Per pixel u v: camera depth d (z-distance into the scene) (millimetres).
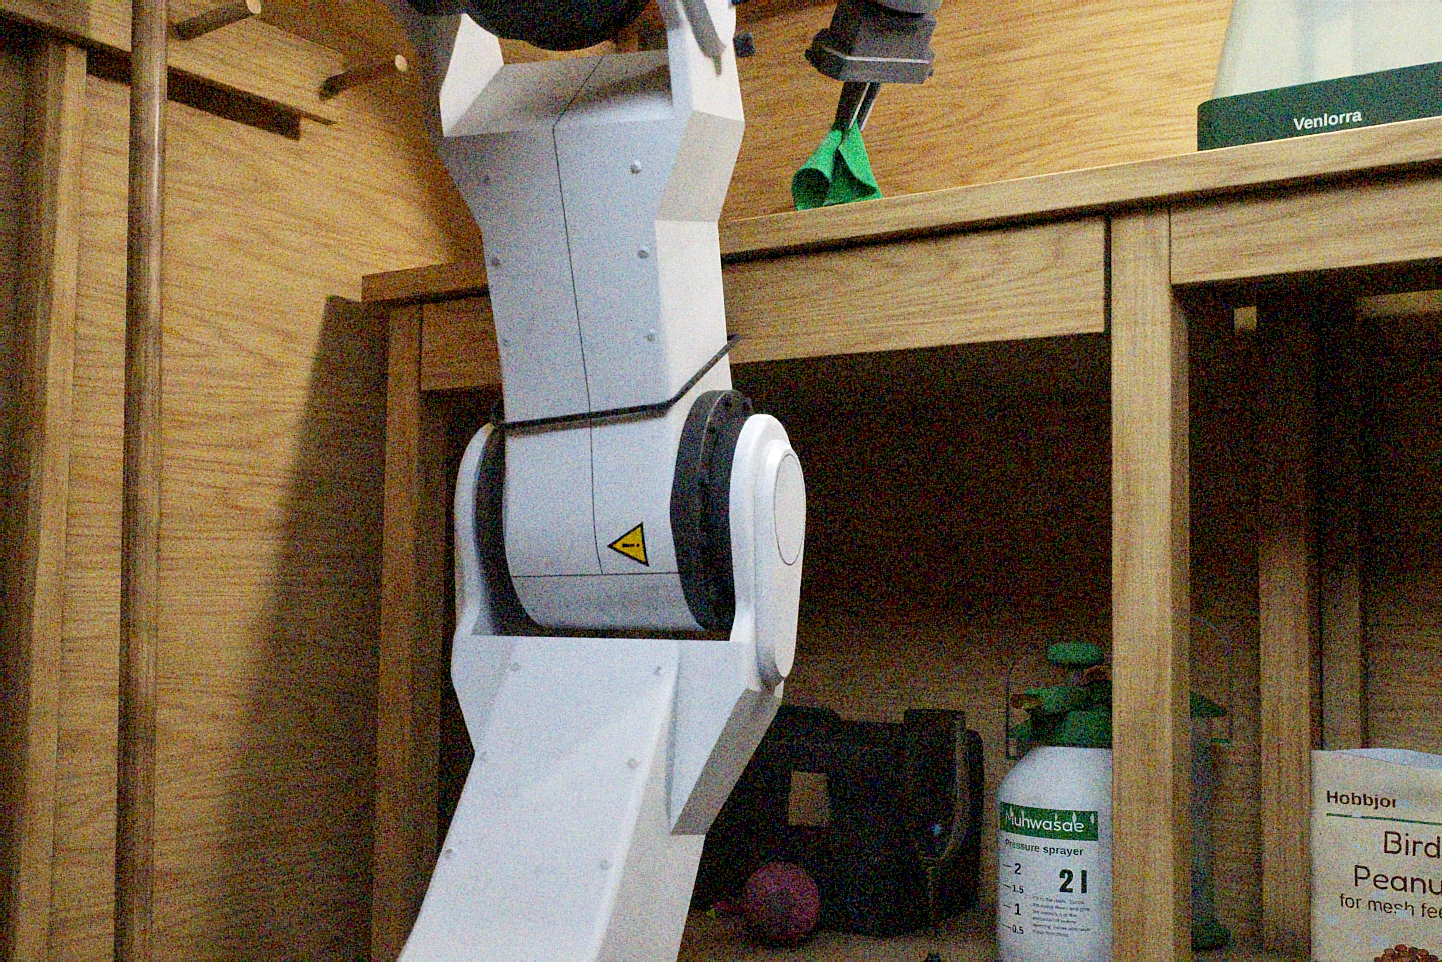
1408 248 1018
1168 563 1093
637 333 853
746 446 875
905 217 1205
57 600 1272
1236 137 1156
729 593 894
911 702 1714
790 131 1850
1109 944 1225
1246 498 1526
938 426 1717
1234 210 1083
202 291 1437
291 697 1511
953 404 1709
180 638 1408
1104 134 1631
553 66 910
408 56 1663
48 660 1264
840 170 1483
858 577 1761
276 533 1501
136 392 1219
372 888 1591
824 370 1404
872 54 1414
